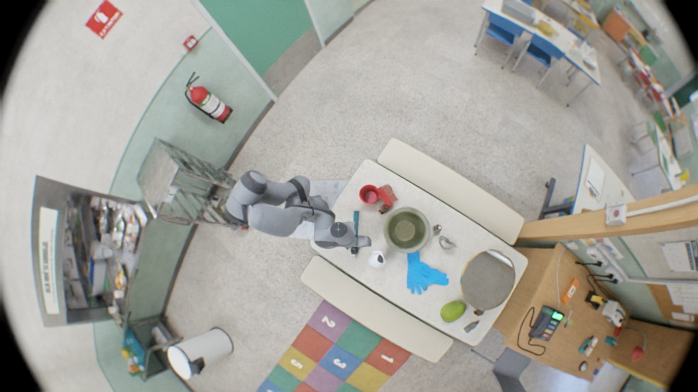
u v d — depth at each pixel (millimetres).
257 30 1434
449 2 2218
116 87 694
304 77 2242
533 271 1027
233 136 1995
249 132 2155
